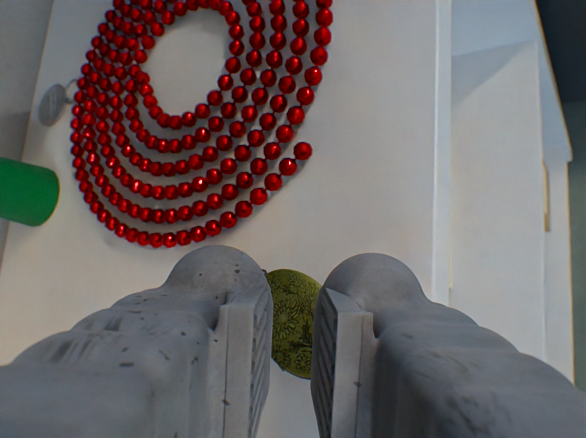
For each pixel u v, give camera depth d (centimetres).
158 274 23.2
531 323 41.5
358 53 19.9
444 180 17.9
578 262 73.8
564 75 63.4
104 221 25.4
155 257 23.6
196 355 10.0
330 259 18.6
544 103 58.8
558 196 69.8
